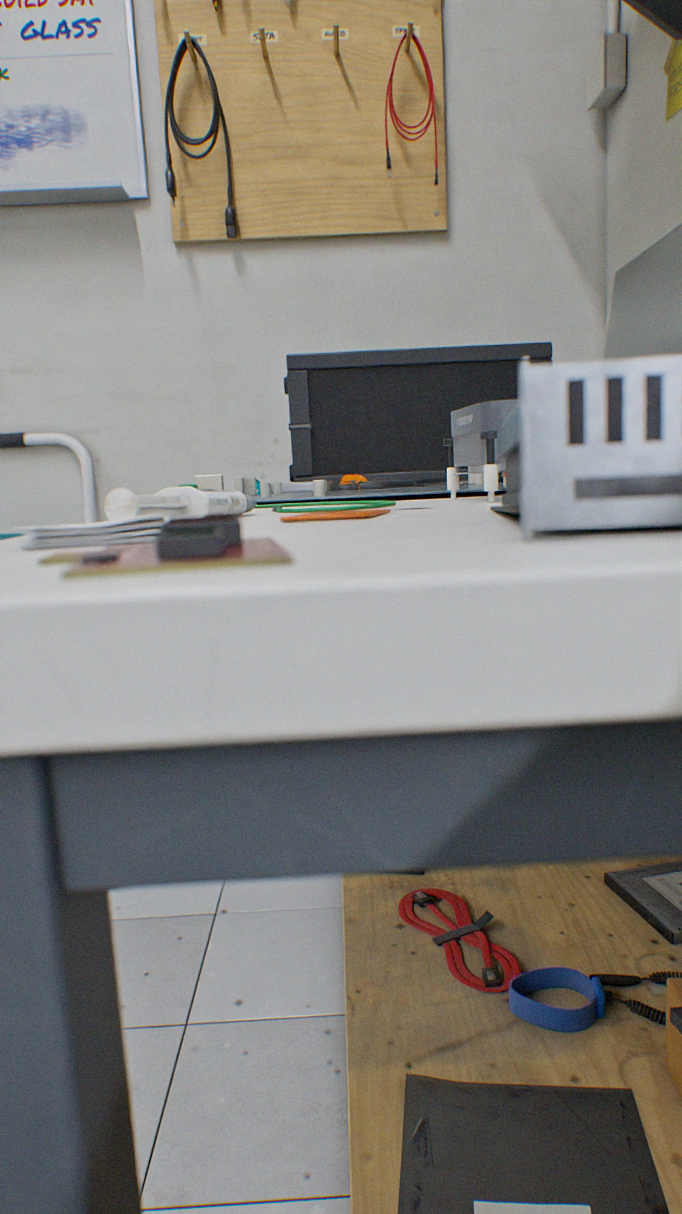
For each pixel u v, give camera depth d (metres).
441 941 0.800
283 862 0.171
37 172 1.472
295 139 1.470
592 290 1.545
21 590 0.144
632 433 0.191
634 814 0.171
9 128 1.459
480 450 0.458
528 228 1.523
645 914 0.823
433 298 1.539
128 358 1.542
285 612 0.137
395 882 0.928
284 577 0.144
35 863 0.165
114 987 0.206
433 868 0.173
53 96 1.452
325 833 0.170
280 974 1.266
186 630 0.137
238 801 0.168
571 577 0.137
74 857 0.170
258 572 0.154
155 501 0.361
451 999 0.717
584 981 0.707
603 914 0.841
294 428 1.127
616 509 0.194
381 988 0.737
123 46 1.442
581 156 1.504
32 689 0.138
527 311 1.548
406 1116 0.588
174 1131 0.968
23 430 1.559
